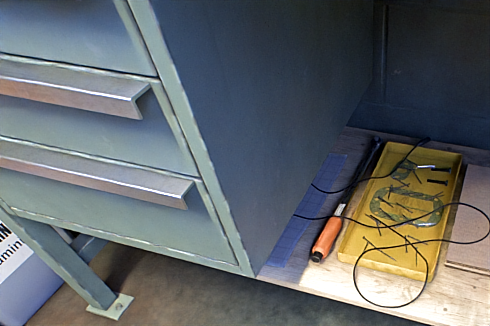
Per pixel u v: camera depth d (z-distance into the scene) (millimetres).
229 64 425
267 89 513
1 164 520
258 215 571
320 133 730
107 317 975
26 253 929
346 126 1121
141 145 448
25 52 393
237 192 501
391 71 1018
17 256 911
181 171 463
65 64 393
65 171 486
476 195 899
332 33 675
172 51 345
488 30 879
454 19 883
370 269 805
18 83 387
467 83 982
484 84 971
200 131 406
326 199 936
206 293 1016
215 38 394
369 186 936
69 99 382
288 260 823
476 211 867
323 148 764
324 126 741
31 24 363
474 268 782
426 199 917
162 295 1014
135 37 340
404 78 1021
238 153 483
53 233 800
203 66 387
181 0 341
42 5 344
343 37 729
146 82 374
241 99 462
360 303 765
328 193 942
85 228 659
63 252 831
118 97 360
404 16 909
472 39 903
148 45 342
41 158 501
